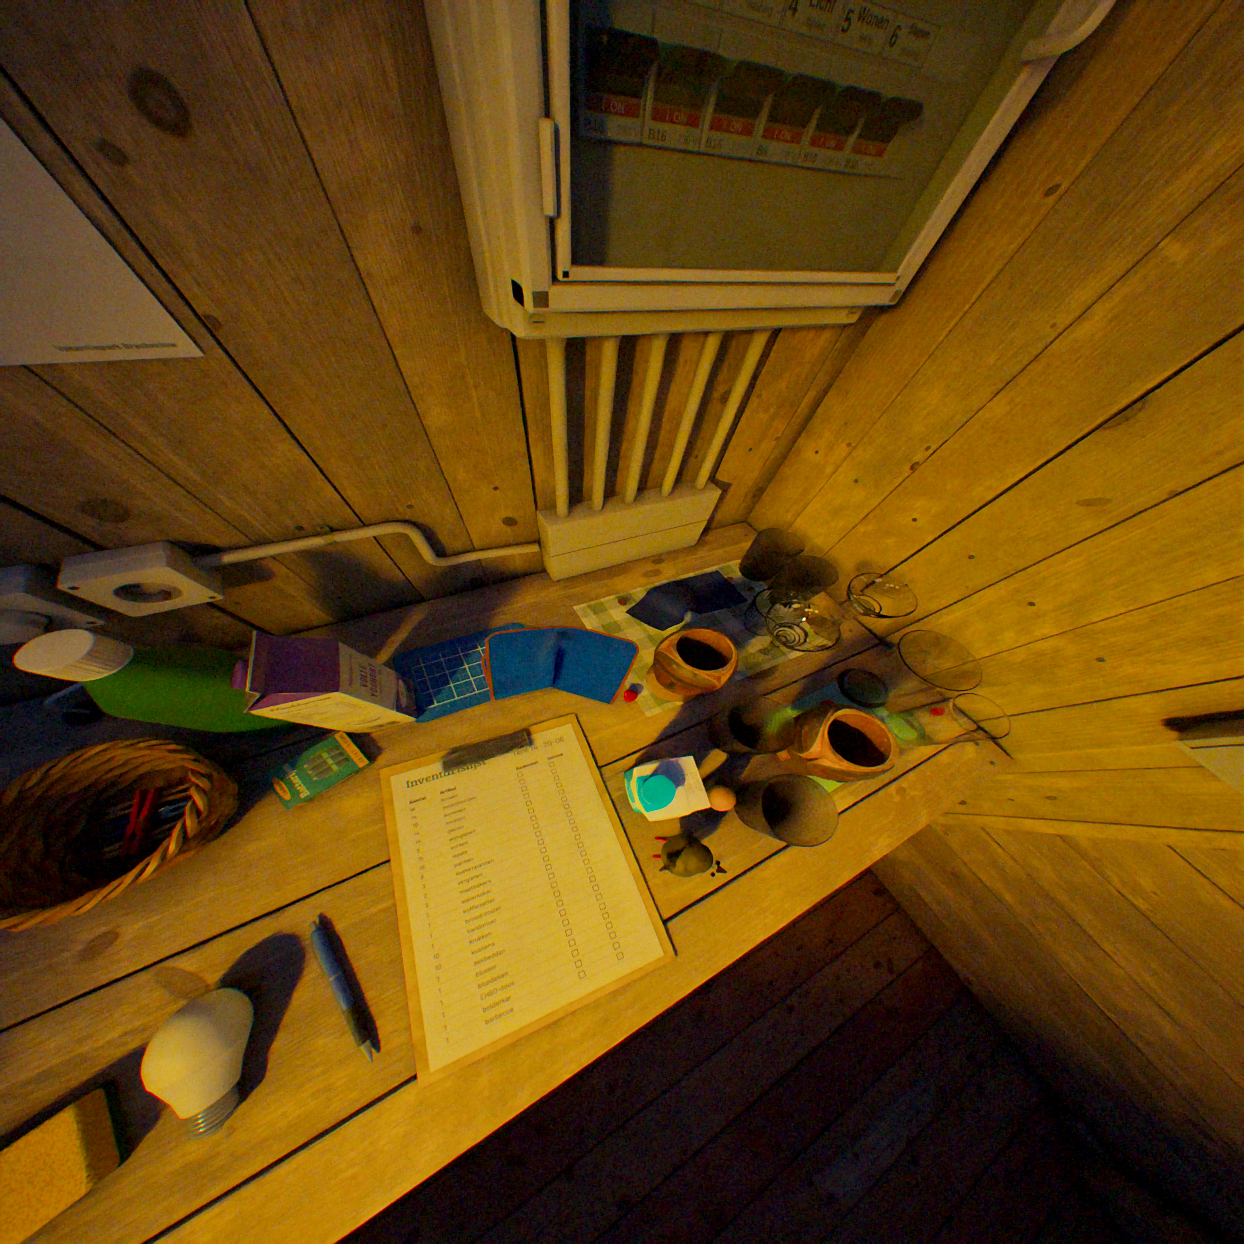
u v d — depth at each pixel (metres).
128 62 0.175
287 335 0.279
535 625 0.619
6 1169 0.270
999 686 0.553
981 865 0.823
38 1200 0.265
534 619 0.626
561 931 0.397
